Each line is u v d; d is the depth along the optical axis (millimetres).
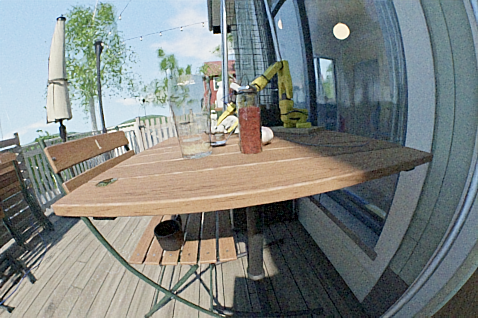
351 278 546
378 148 267
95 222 1209
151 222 563
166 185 184
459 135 152
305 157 249
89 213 141
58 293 434
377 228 507
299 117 572
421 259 236
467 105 117
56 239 869
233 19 2676
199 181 190
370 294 403
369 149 264
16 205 727
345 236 614
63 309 361
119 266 769
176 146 476
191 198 151
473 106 102
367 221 571
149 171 245
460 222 105
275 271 755
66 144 299
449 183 186
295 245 922
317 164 210
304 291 602
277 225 1145
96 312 433
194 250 426
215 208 155
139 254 398
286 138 440
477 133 100
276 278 710
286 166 215
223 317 479
